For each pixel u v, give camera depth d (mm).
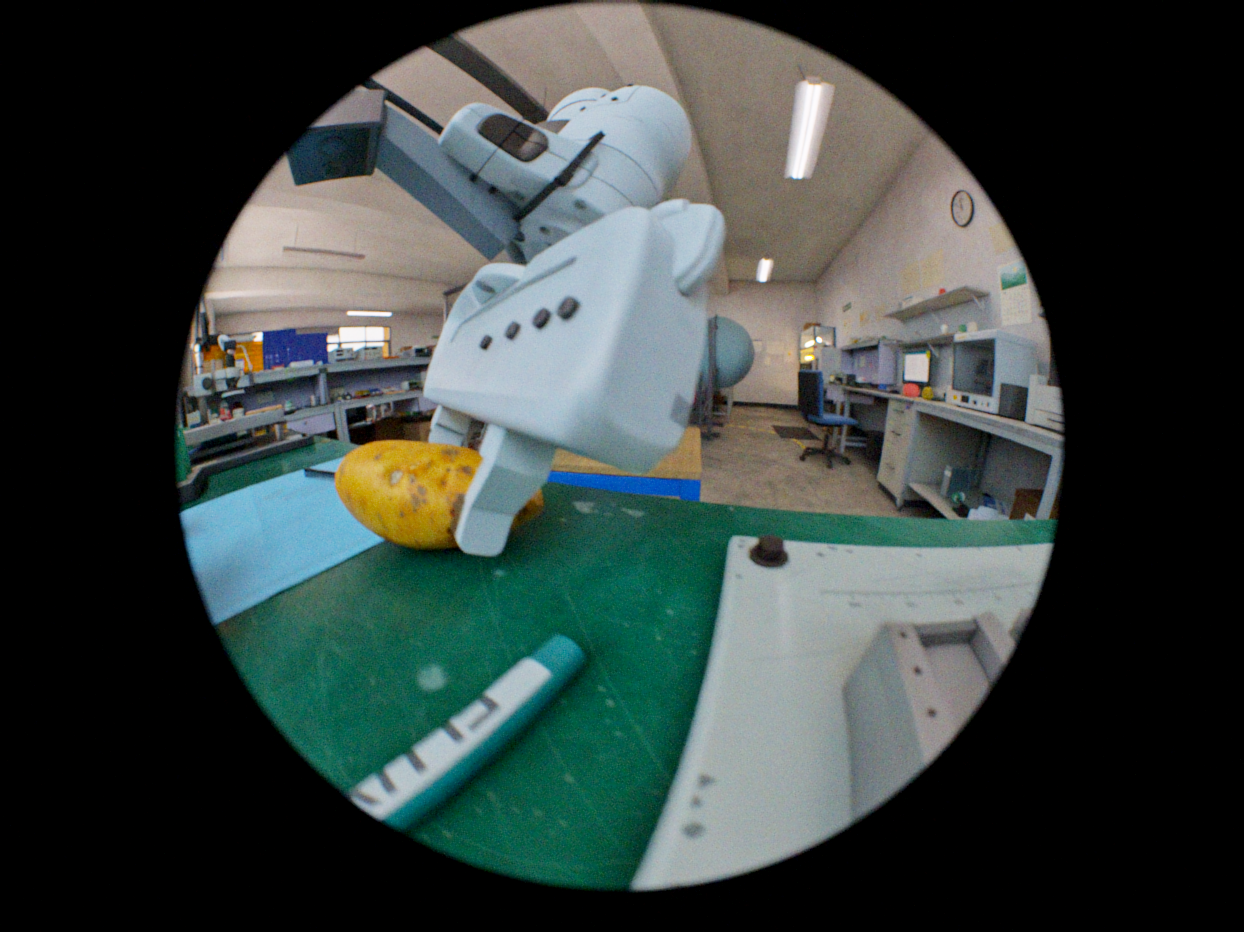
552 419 58
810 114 1026
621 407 59
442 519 105
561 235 118
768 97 1182
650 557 120
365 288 3986
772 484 2144
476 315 152
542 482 100
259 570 73
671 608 90
